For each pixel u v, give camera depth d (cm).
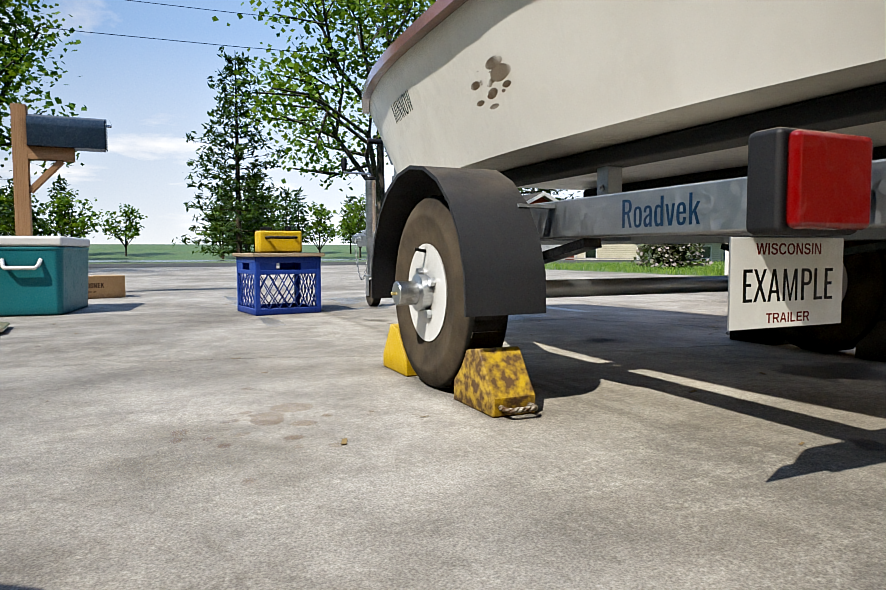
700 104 101.6
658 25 101.3
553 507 76.5
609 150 140.1
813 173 66.1
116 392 140.4
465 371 127.3
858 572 60.8
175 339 226.6
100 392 140.5
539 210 136.4
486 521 72.6
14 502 78.5
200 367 170.9
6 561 63.4
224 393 139.1
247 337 231.4
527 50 129.8
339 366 171.8
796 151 65.4
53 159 457.4
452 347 130.4
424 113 184.3
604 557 63.9
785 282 72.9
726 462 92.6
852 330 183.1
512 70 136.3
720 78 95.7
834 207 67.7
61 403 130.3
